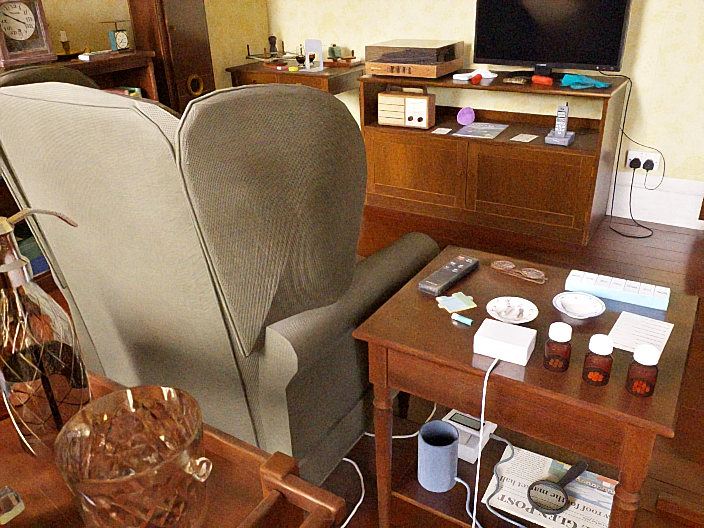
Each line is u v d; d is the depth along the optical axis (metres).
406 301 1.218
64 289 1.460
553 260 2.745
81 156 1.001
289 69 3.441
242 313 1.063
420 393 1.133
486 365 1.014
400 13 3.414
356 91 3.768
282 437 1.216
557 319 1.138
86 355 1.535
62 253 1.254
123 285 1.165
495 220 3.080
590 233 2.901
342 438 1.372
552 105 3.168
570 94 2.631
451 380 1.079
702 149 2.877
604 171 2.873
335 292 1.193
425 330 1.118
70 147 1.004
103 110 0.924
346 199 1.128
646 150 3.010
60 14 2.736
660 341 1.059
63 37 2.639
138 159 0.938
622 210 3.164
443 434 1.352
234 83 3.656
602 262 2.710
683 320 1.120
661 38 2.789
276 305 1.097
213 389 1.214
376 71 3.136
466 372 1.020
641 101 2.936
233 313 1.054
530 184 2.910
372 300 1.289
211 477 0.710
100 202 1.046
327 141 1.049
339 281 1.187
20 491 0.700
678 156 2.944
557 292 1.231
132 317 1.216
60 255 1.271
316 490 0.634
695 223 3.000
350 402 1.399
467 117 3.184
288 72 3.391
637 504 0.988
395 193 3.337
